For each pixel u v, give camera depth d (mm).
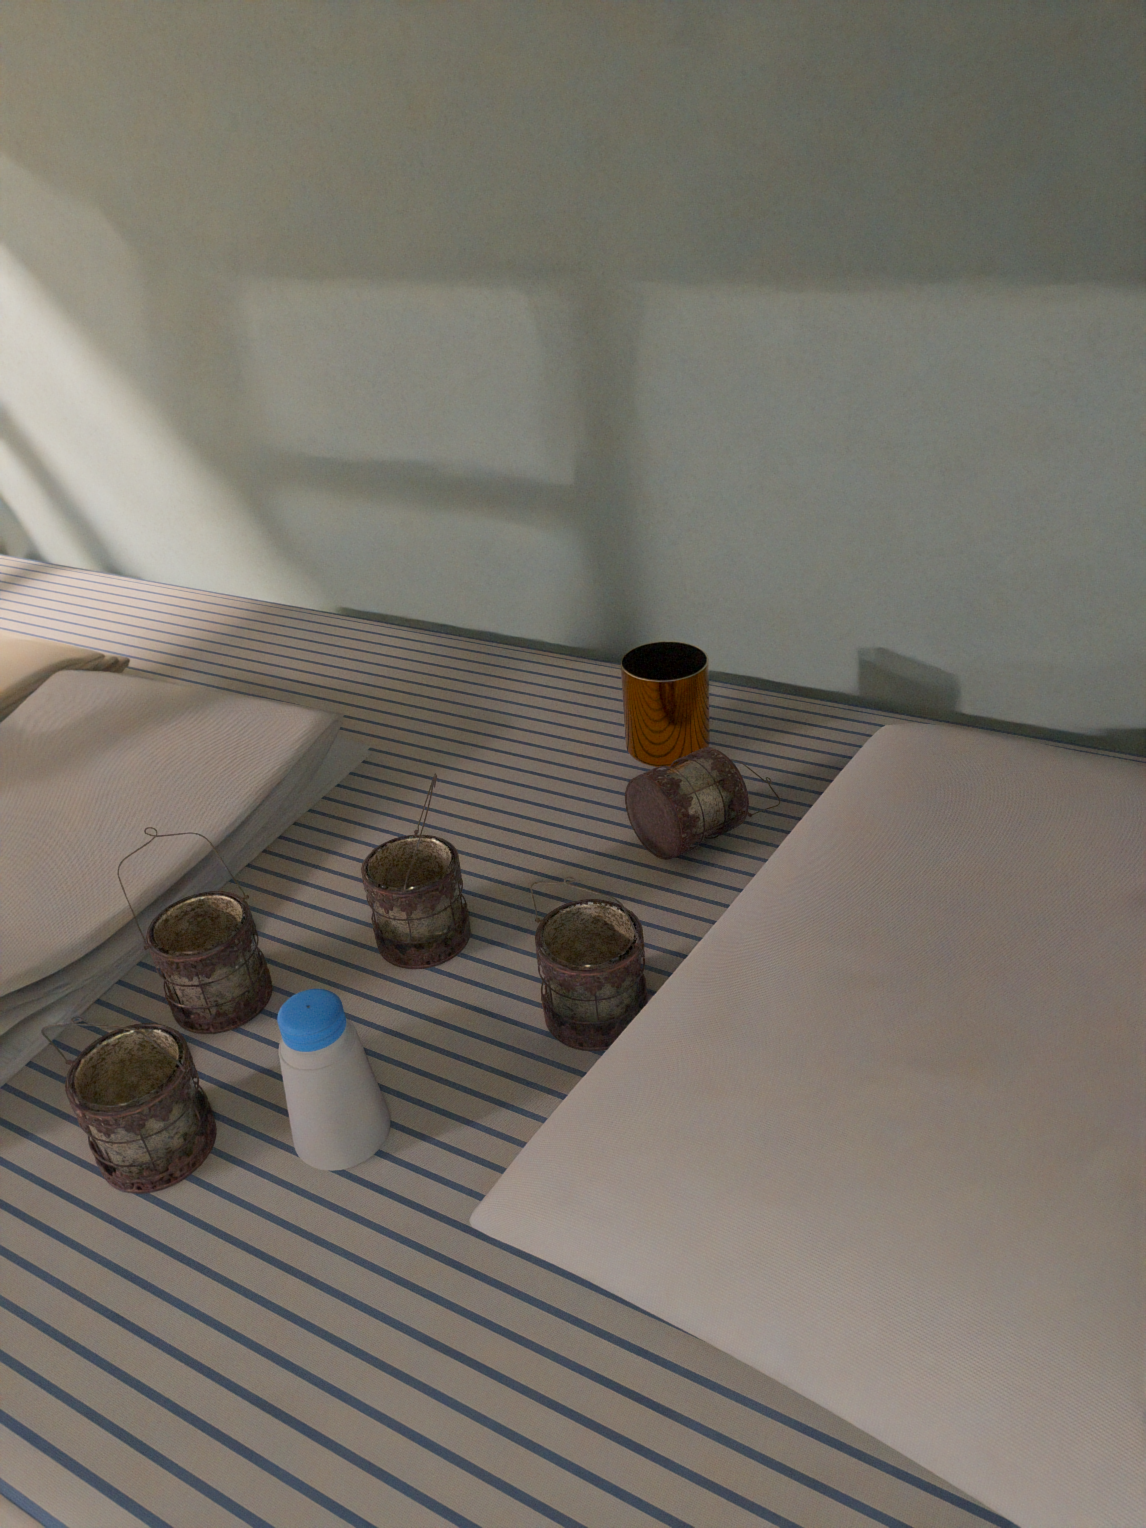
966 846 738
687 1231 552
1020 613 1090
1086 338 946
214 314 1383
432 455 1332
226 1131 739
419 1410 576
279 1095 761
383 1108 720
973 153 919
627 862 946
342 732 1169
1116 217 894
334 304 1291
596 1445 555
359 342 1301
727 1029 628
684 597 1263
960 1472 479
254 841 991
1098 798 774
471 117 1104
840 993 633
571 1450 554
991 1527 511
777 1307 524
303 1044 662
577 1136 604
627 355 1151
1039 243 928
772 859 784
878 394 1051
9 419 1669
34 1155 735
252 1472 557
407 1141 720
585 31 1014
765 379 1095
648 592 1283
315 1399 585
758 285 1053
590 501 1259
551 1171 597
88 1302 643
